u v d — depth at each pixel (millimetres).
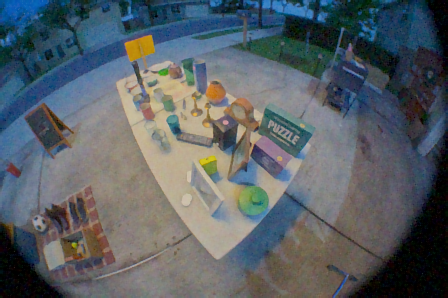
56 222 532
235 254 648
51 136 1211
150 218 907
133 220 868
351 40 3470
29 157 1122
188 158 653
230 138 635
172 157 660
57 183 966
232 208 449
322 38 4633
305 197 919
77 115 2113
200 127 813
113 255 544
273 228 773
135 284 366
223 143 624
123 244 660
